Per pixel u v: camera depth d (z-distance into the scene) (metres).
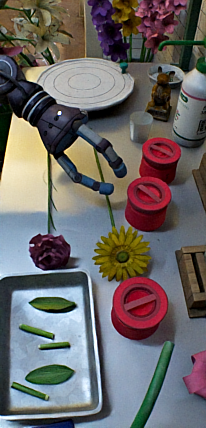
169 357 0.245
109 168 0.617
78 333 0.427
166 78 0.648
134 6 0.791
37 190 0.585
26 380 0.385
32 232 0.530
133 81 0.740
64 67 0.792
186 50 0.805
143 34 0.986
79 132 0.472
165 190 0.504
